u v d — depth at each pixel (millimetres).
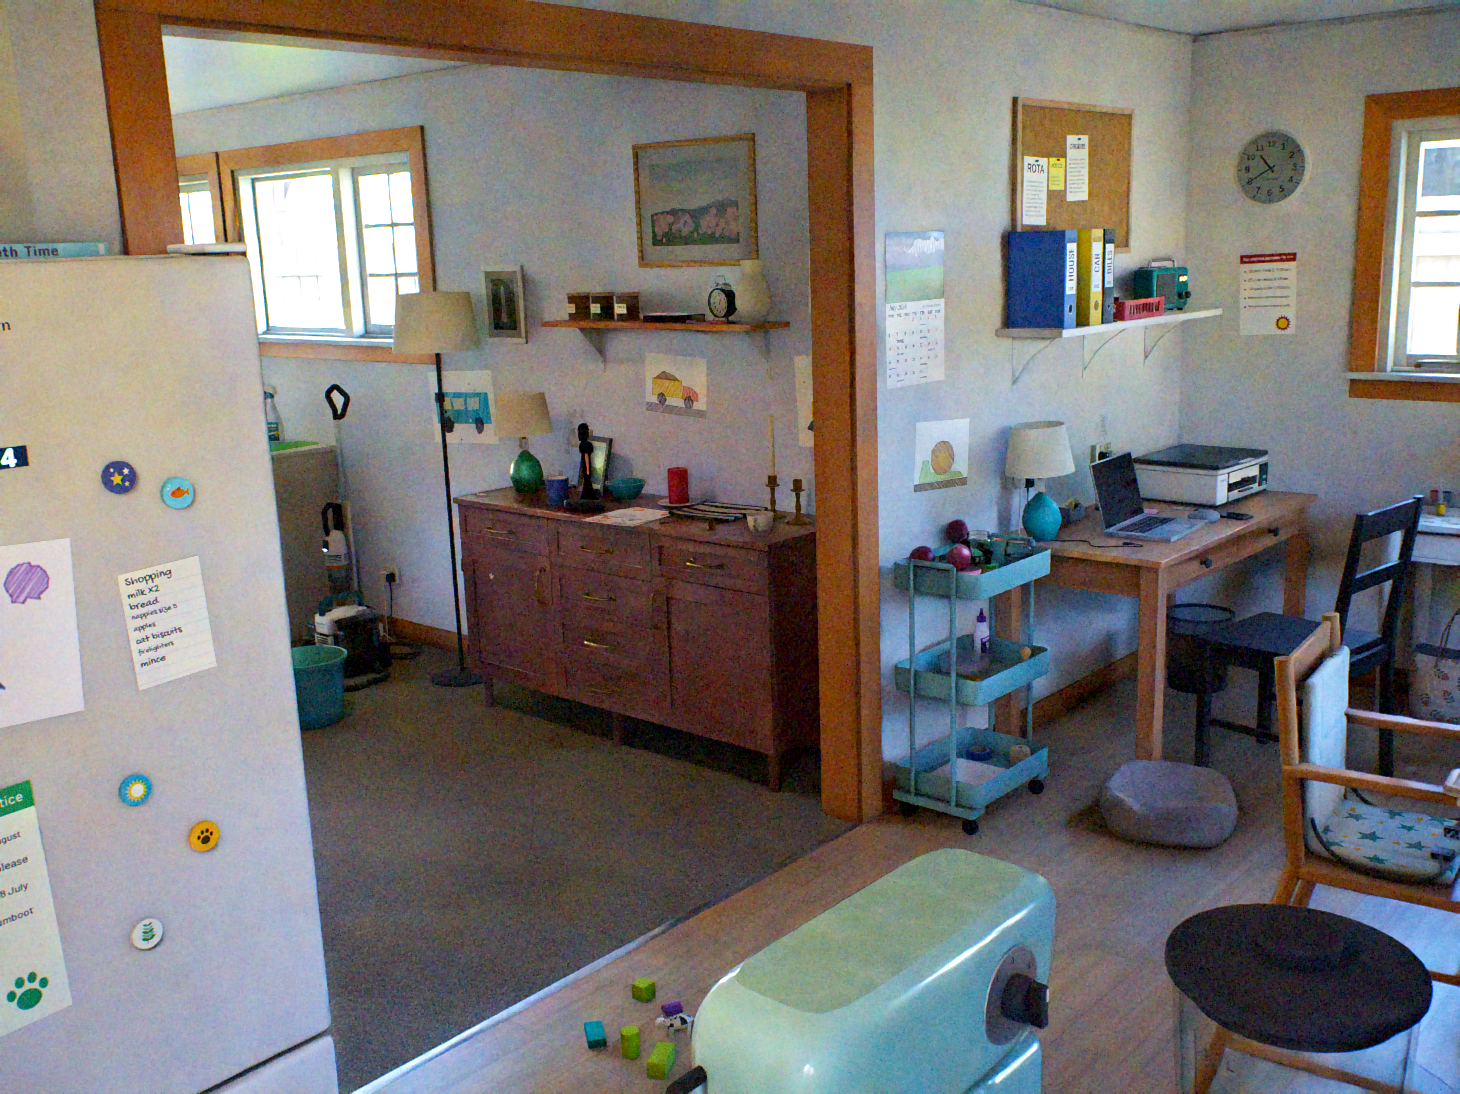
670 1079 2956
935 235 4156
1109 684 5368
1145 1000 3196
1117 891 3725
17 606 1623
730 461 4880
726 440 4875
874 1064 853
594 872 3944
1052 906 1026
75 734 1693
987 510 4566
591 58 3083
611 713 5276
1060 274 4324
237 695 1849
